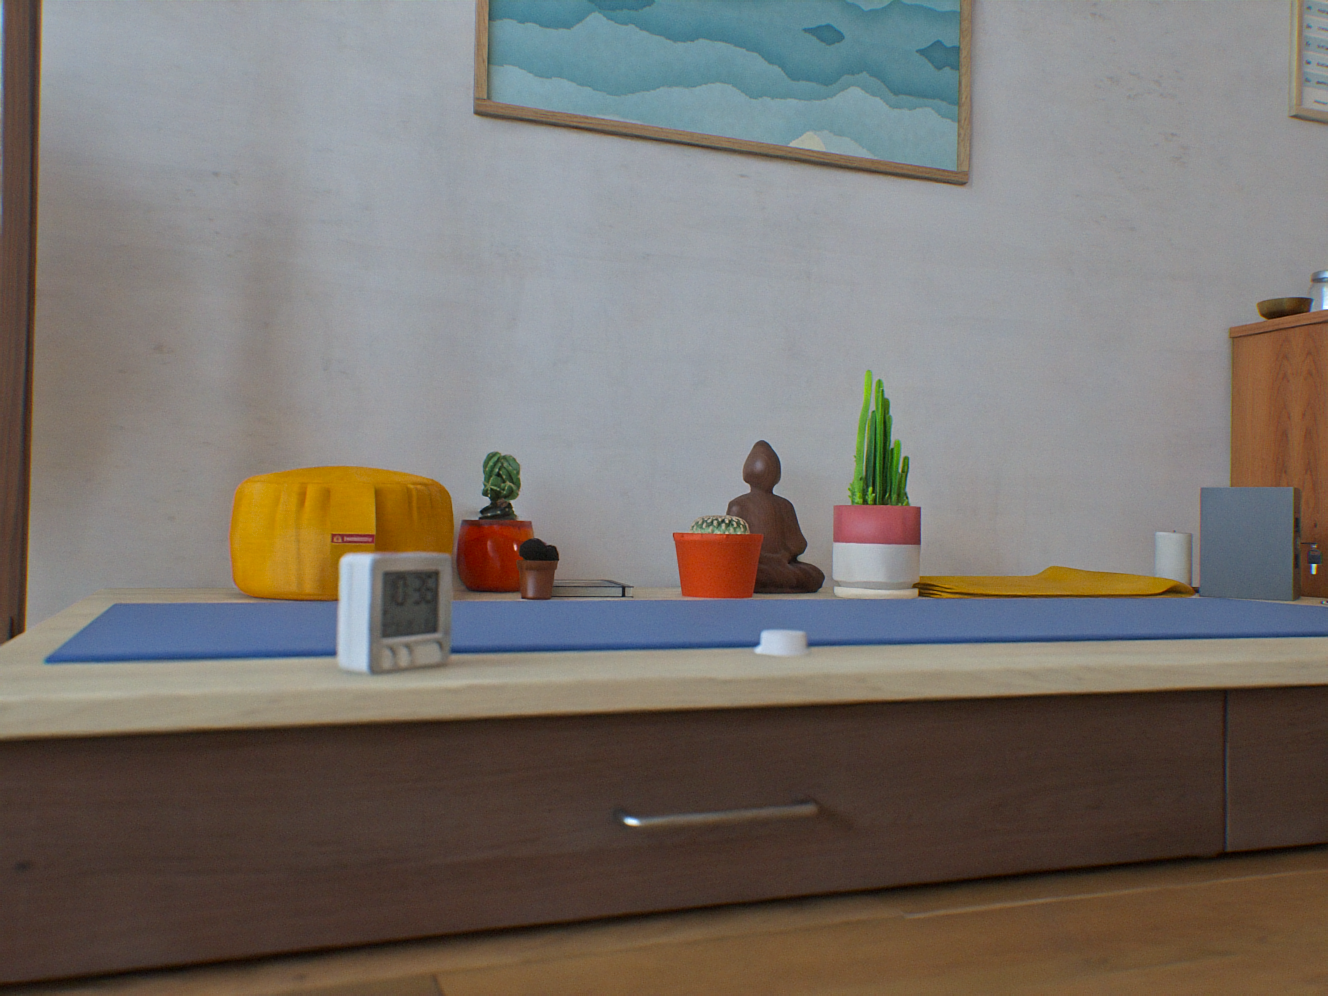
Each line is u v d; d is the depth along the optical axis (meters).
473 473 2.069
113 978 0.797
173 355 1.896
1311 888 1.056
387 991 0.780
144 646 0.993
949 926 0.931
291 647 1.004
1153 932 0.929
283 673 0.870
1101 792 1.077
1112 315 2.582
